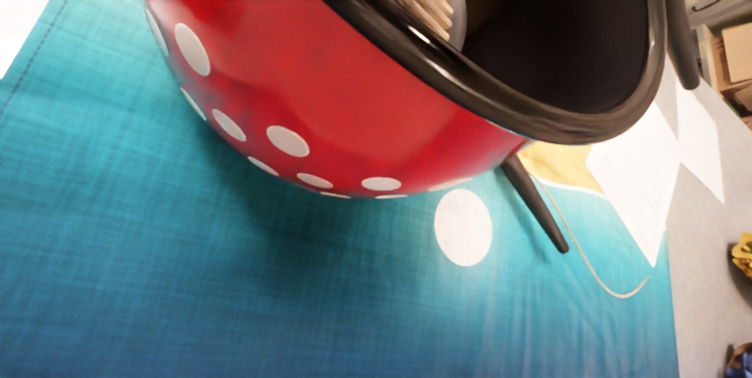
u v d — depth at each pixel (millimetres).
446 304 207
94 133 132
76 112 131
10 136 120
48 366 115
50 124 126
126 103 140
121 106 139
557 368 250
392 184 103
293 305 160
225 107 90
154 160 141
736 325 459
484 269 229
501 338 226
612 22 126
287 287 160
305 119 80
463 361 206
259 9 63
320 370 161
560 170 300
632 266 337
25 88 124
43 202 121
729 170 571
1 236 114
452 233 220
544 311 254
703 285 424
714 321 422
